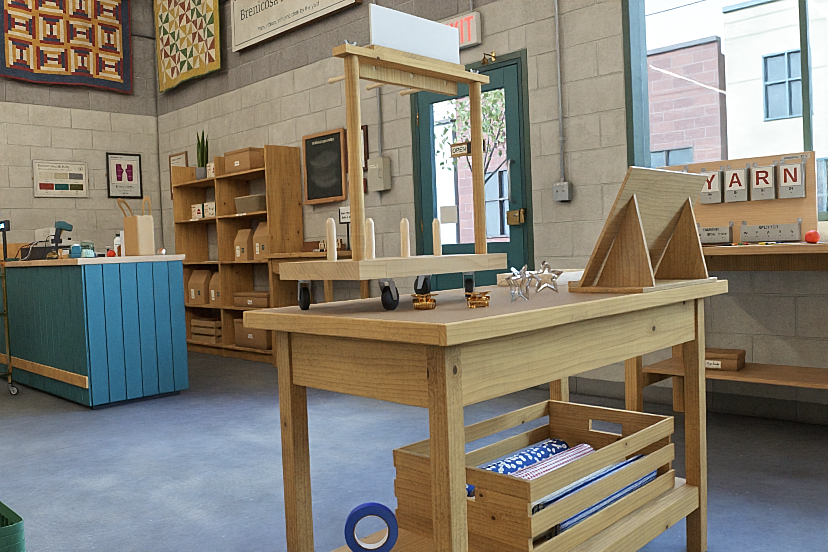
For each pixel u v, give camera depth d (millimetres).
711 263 3539
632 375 3303
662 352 3835
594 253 1717
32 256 5590
